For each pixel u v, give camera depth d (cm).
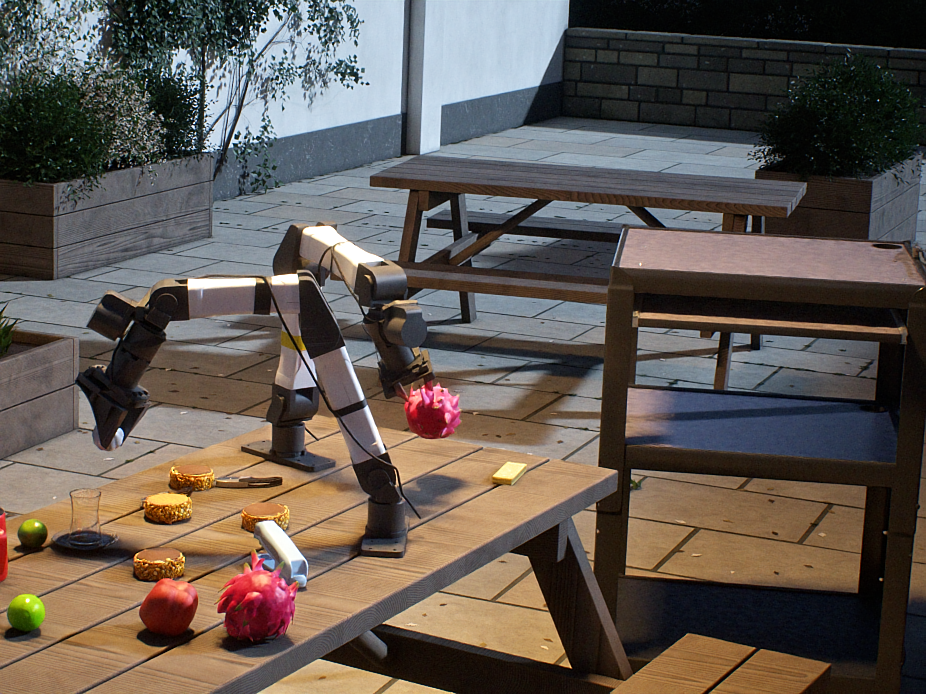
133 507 352.3
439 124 1461.3
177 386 747.3
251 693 281.6
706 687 356.6
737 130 1668.1
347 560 329.5
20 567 319.3
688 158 1471.8
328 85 1315.8
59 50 1013.7
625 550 492.2
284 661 288.2
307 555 330.1
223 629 295.7
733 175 1387.3
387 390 359.0
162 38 1098.5
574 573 371.7
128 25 1073.2
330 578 319.4
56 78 1011.9
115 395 334.7
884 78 1106.9
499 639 503.0
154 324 325.4
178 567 316.6
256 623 287.8
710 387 773.9
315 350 328.0
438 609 522.8
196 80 1046.4
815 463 423.4
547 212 1193.6
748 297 418.9
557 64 1711.4
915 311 413.7
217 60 1178.3
